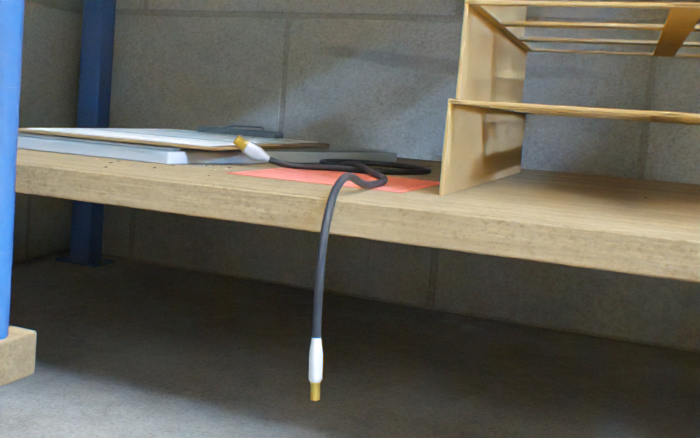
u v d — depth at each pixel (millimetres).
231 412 808
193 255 1463
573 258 545
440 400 884
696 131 1134
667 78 1145
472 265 1267
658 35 1147
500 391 926
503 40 868
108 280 1344
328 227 596
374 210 598
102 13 1415
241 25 1402
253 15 1392
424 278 1298
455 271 1278
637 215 639
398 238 592
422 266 1298
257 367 952
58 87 1488
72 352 960
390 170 879
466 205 627
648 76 1155
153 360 952
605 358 1088
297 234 1381
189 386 874
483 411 859
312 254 1372
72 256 1467
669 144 1149
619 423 851
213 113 1432
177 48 1454
